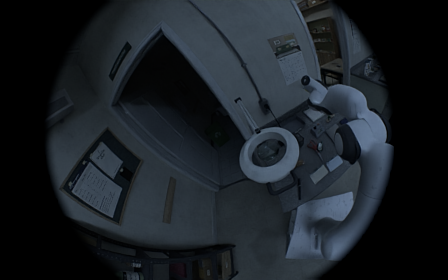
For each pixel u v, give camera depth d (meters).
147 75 1.441
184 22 0.329
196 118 2.638
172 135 1.334
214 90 0.651
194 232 0.821
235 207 1.280
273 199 1.055
